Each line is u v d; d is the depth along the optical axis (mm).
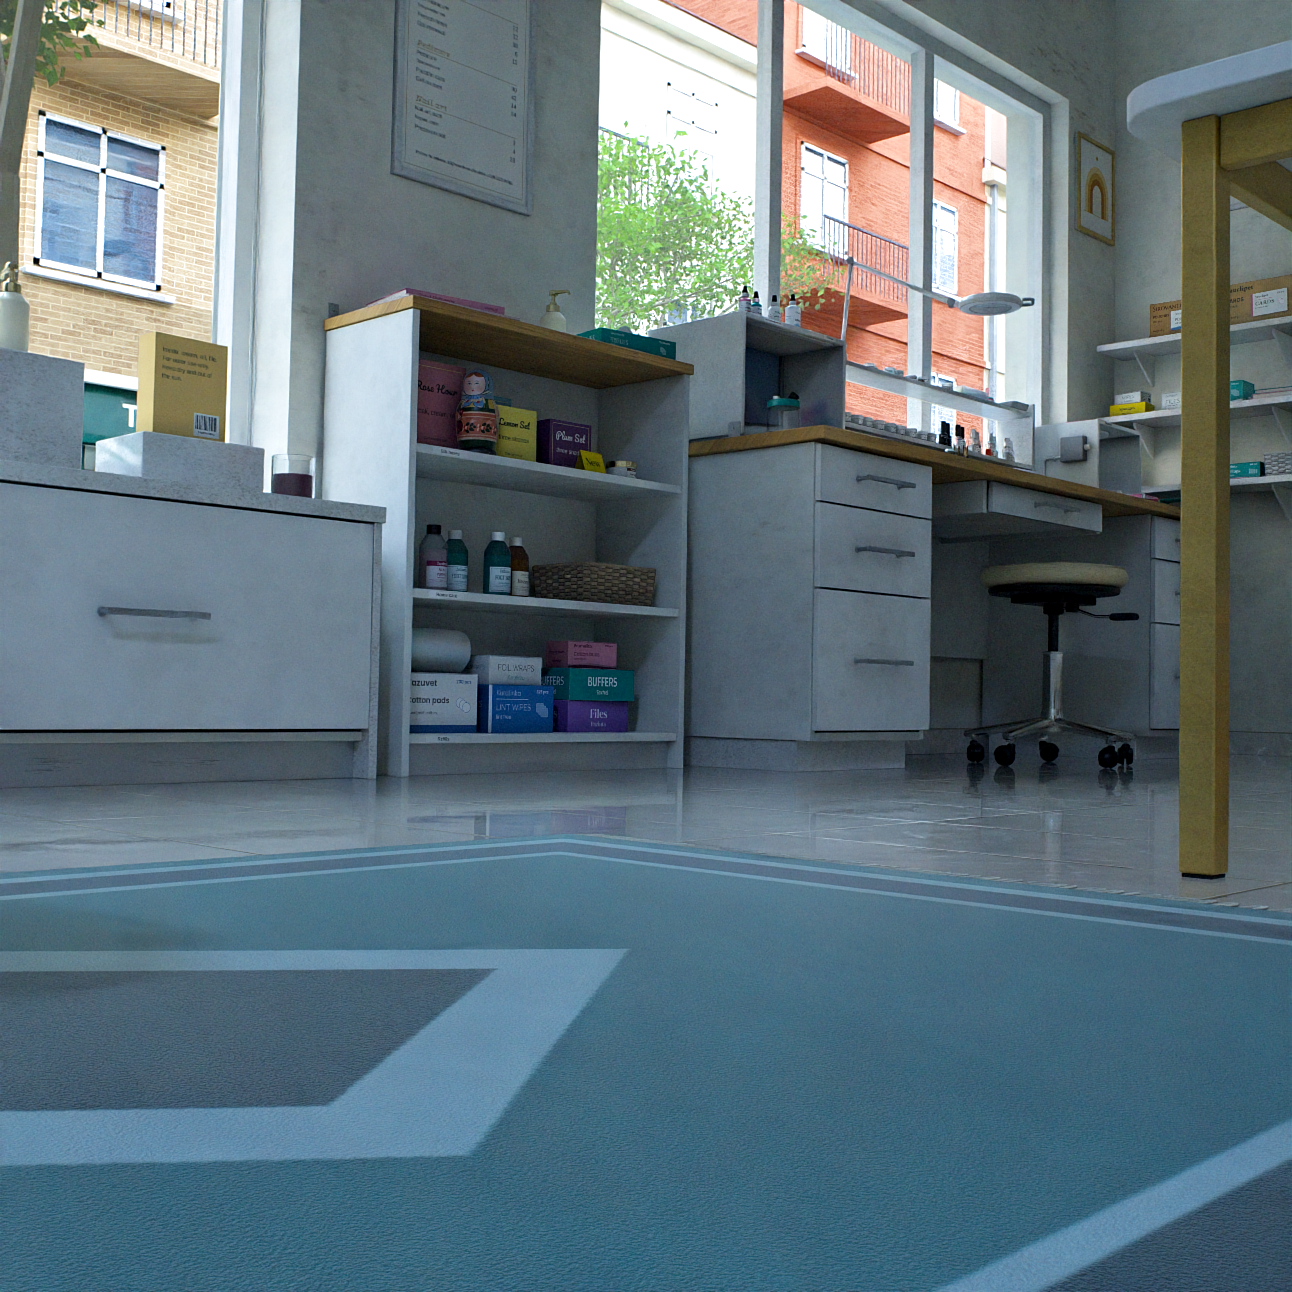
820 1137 541
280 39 3148
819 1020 739
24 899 1103
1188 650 1434
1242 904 1239
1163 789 2929
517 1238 435
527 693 3199
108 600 2436
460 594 3001
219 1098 577
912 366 4851
